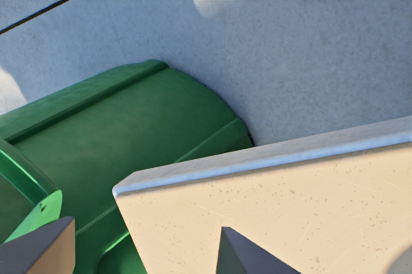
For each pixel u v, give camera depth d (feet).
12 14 4.460
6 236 2.440
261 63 3.576
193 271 1.200
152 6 3.794
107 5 3.972
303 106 3.559
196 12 3.649
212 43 3.688
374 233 0.945
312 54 3.384
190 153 3.276
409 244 0.922
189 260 1.192
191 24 3.705
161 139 3.264
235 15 3.523
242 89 3.724
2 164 2.339
